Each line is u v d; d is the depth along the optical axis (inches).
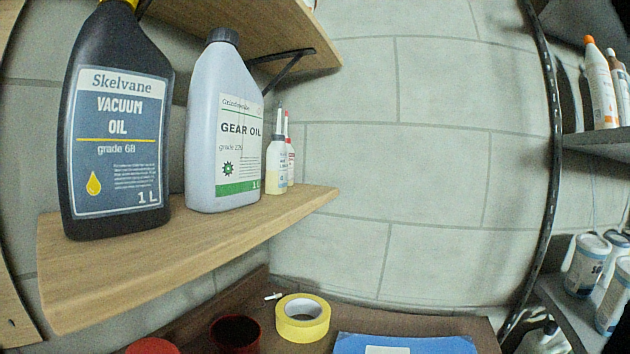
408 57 16.69
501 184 13.72
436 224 16.49
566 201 9.76
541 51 9.81
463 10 13.51
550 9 5.69
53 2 2.67
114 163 5.00
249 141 10.77
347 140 19.61
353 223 19.71
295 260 22.47
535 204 11.89
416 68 16.50
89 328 5.39
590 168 7.60
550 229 10.00
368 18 17.81
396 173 17.92
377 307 18.81
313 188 17.76
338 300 20.58
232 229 7.48
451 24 14.40
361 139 19.07
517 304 11.62
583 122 7.95
